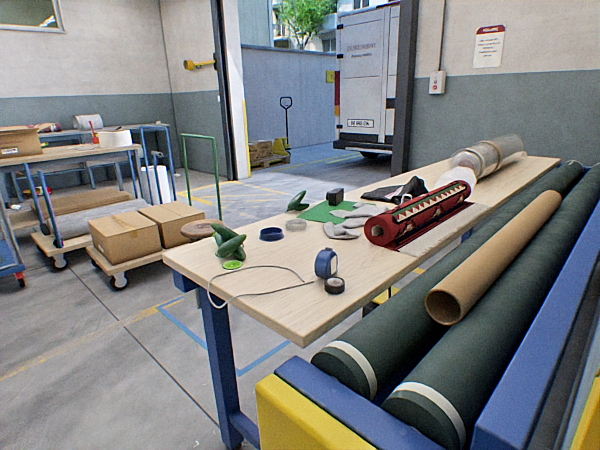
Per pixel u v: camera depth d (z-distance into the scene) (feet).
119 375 5.442
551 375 1.671
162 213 8.946
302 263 3.037
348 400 1.815
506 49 8.766
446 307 2.513
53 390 5.167
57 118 16.966
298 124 28.790
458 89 9.817
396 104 10.787
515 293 2.500
